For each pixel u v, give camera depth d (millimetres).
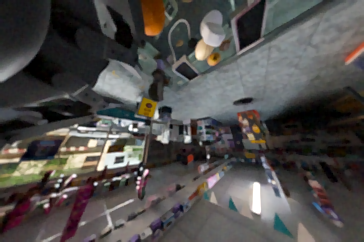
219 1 453
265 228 1022
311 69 1316
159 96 300
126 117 2807
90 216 1196
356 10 726
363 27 834
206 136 3561
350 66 1266
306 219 1142
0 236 944
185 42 638
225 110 3013
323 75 1436
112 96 2077
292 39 931
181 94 1997
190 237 927
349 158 2970
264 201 1490
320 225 1060
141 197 1383
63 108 74
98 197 1608
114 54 54
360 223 1085
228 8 476
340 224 958
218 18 281
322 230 1000
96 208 1340
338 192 1750
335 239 908
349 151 2927
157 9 246
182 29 565
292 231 990
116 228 859
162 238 921
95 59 52
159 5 243
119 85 1676
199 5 466
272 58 1142
